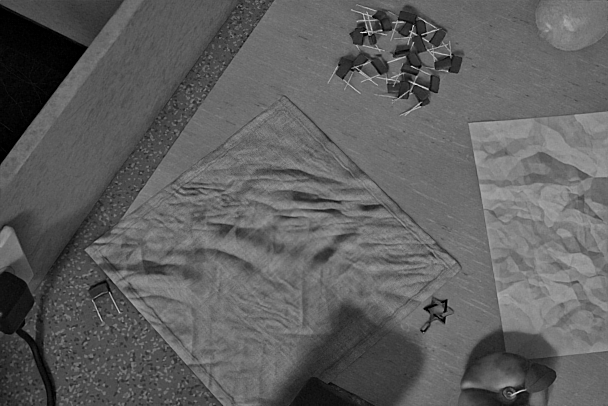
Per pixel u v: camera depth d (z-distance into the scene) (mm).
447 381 1109
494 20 1265
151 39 1137
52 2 2040
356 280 1149
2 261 1044
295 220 1174
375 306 1138
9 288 1039
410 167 1197
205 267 1156
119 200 1190
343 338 1126
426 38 1257
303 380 1111
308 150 1205
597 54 1247
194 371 1117
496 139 1207
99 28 2028
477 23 1264
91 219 1182
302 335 1127
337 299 1141
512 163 1196
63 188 1112
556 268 1151
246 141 1210
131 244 1167
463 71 1241
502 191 1184
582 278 1146
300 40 1258
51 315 1142
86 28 2051
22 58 2215
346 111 1224
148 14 1109
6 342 1132
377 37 1258
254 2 1281
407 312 1135
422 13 1270
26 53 2214
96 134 1123
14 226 1060
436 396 1103
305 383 1028
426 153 1203
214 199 1185
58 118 1046
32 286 1142
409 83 1226
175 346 1127
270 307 1139
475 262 1156
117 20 1081
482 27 1262
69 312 1143
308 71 1243
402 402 1101
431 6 1273
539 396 1066
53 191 1097
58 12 2056
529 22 1264
